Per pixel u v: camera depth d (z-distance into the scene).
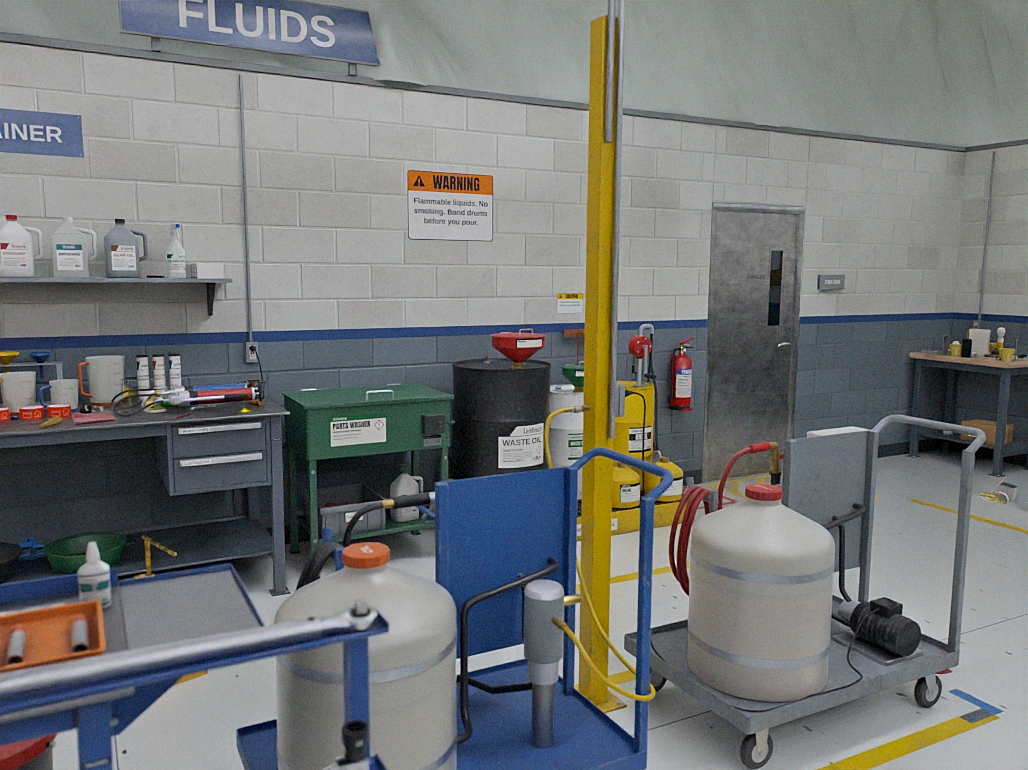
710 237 6.020
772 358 6.468
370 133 4.760
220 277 4.244
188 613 1.659
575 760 2.378
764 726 2.604
